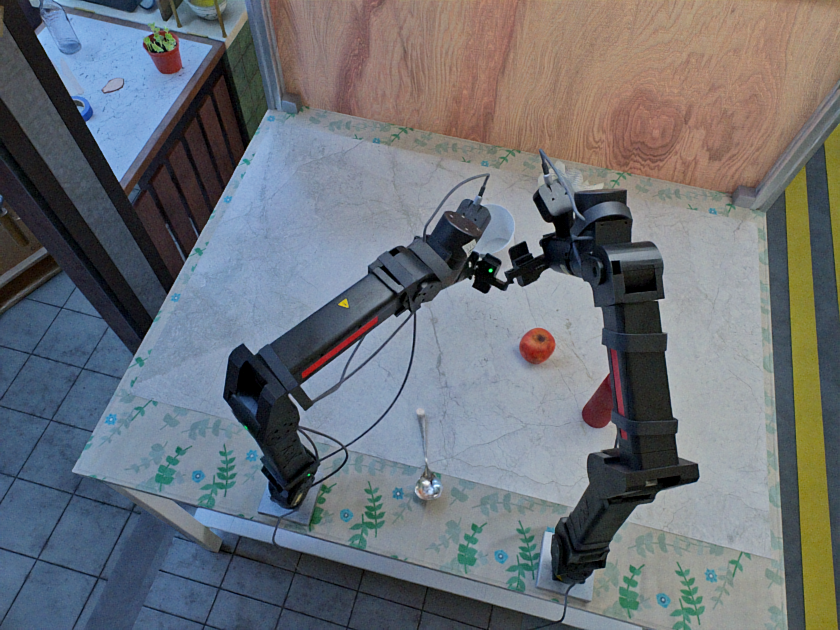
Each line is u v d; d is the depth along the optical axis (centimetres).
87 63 162.5
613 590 104.5
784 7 111.8
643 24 120.5
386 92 149.8
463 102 146.7
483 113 148.1
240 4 177.9
